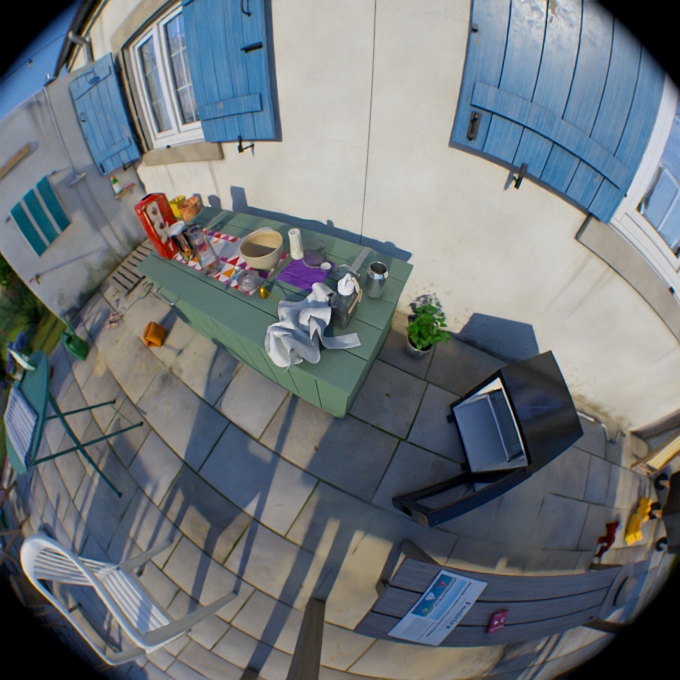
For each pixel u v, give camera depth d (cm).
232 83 61.8
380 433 109.7
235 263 89.8
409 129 64.3
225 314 76.2
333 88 60.9
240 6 25.1
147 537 69.3
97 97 58.1
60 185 84.5
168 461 96.6
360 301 78.8
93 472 82.2
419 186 81.2
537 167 45.0
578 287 67.7
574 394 107.4
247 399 118.6
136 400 113.5
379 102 60.0
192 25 32.0
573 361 93.2
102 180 124.6
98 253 156.8
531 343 105.6
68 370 119.0
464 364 128.8
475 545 73.2
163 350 133.2
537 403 65.7
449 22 23.9
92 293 165.0
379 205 97.5
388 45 39.5
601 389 88.5
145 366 126.4
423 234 97.9
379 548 78.4
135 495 81.9
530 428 61.2
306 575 70.5
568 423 59.6
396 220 99.4
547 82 22.0
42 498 52.2
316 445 106.8
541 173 45.9
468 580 38.4
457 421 107.0
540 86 24.6
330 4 28.6
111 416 105.4
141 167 146.7
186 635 34.1
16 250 64.0
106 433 98.7
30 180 51.2
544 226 62.6
